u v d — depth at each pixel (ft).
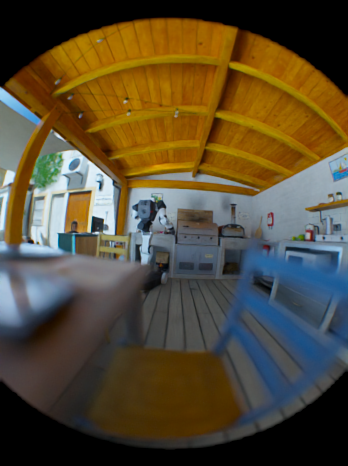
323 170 3.104
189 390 0.631
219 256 8.675
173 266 8.804
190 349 2.562
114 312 0.643
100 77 1.883
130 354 1.119
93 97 2.751
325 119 1.255
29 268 0.944
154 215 7.048
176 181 10.374
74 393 0.673
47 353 0.216
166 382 0.746
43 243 11.700
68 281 0.925
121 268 1.588
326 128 1.750
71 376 0.183
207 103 3.772
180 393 0.598
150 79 2.472
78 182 11.544
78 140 4.095
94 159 5.938
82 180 11.496
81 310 0.585
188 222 9.456
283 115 2.782
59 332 0.359
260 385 0.985
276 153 5.420
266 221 8.500
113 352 2.198
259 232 8.948
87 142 4.658
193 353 1.209
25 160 2.044
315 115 1.631
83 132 4.139
